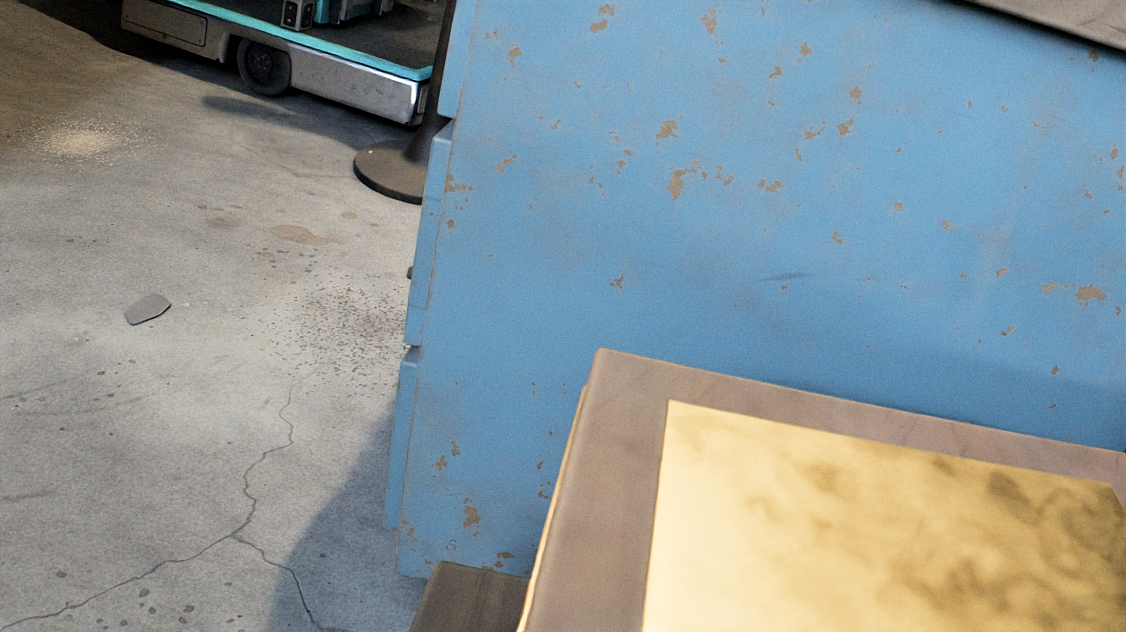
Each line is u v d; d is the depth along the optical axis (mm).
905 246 587
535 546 645
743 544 264
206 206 1128
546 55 522
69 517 620
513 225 557
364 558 705
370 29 1614
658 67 531
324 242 1148
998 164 573
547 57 523
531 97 530
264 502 719
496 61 520
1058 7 521
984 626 259
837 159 562
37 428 685
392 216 1276
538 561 259
